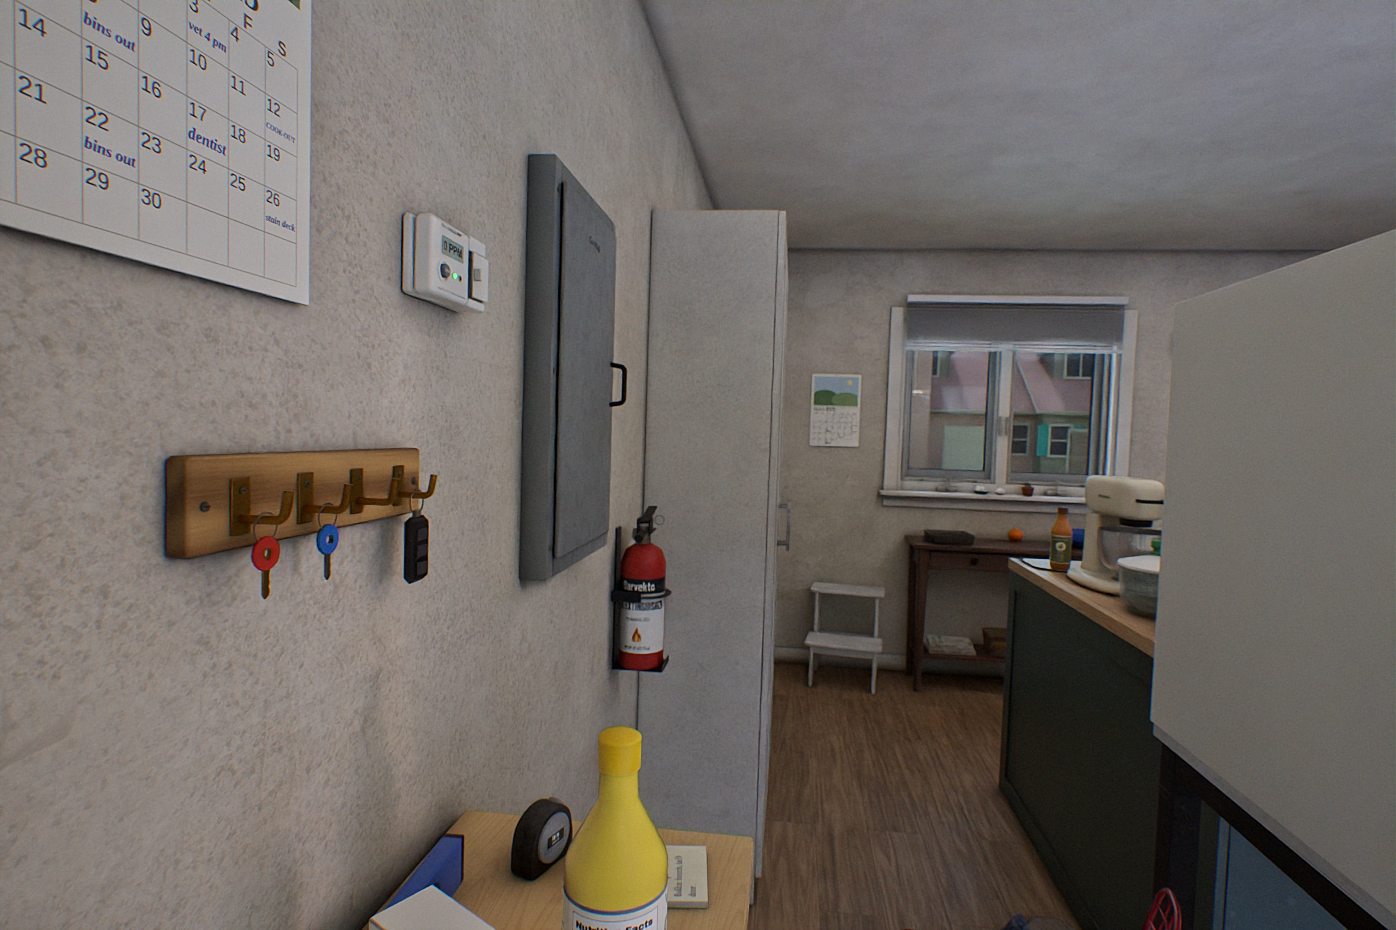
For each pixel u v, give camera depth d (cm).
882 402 411.3
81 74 40.4
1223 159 265.6
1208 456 109.6
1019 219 345.1
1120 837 180.3
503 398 103.2
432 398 83.0
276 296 56.2
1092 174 284.4
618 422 171.4
